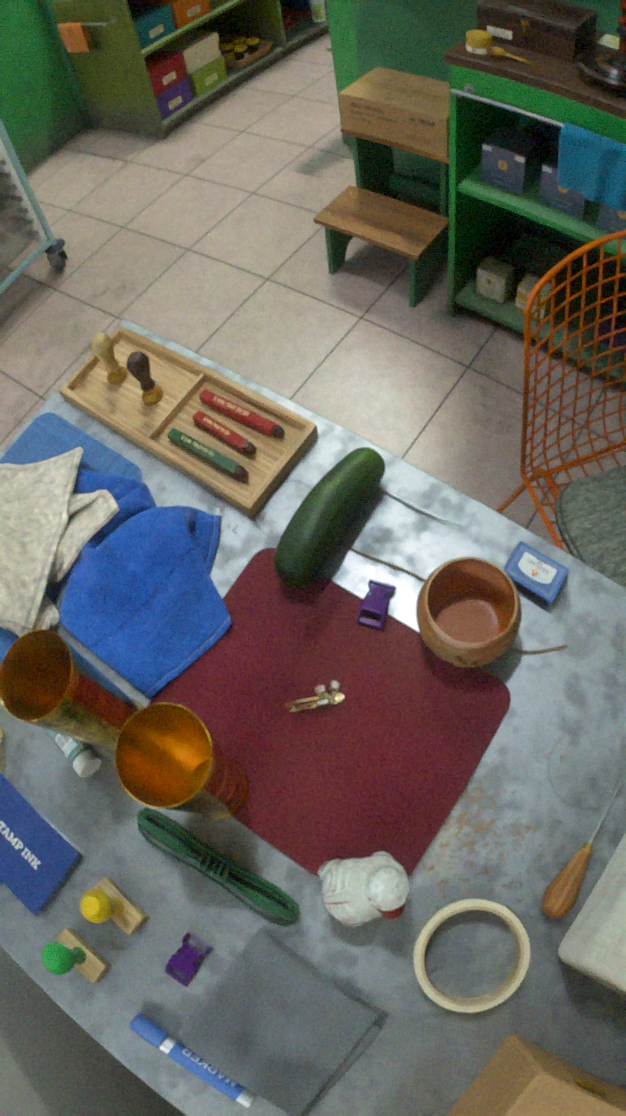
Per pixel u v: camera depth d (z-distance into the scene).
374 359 1.786
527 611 0.594
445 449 1.642
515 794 0.529
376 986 0.475
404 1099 0.428
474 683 0.570
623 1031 0.427
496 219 1.741
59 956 0.447
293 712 0.577
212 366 0.756
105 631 0.623
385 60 1.600
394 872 0.437
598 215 1.307
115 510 0.634
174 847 0.528
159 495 0.690
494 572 0.572
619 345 1.624
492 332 1.788
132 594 0.631
